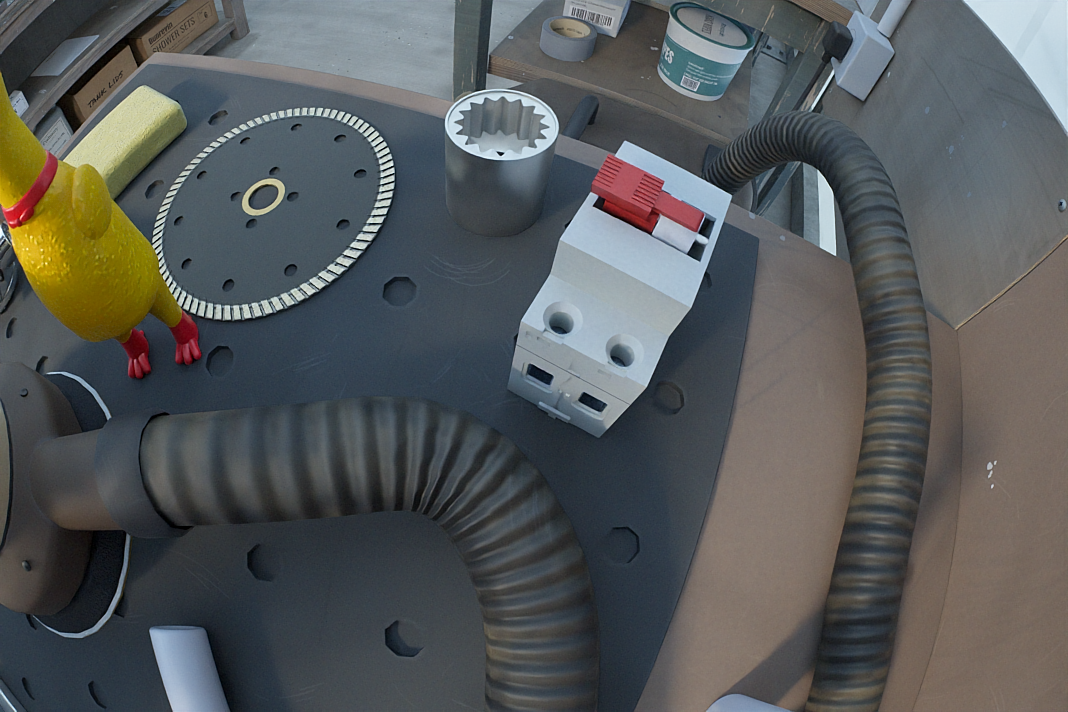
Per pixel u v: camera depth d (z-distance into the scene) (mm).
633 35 937
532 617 113
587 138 637
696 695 135
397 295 191
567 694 105
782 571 159
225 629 122
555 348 133
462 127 171
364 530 148
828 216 1302
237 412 117
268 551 142
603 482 166
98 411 140
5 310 151
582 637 114
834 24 408
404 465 119
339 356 174
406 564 145
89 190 90
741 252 218
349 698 120
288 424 115
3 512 73
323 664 124
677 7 771
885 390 164
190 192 196
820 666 129
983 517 153
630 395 134
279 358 170
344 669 125
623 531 162
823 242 1293
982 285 209
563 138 242
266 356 169
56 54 907
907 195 325
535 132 188
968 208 235
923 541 167
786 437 185
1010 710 64
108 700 89
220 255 183
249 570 134
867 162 189
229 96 232
